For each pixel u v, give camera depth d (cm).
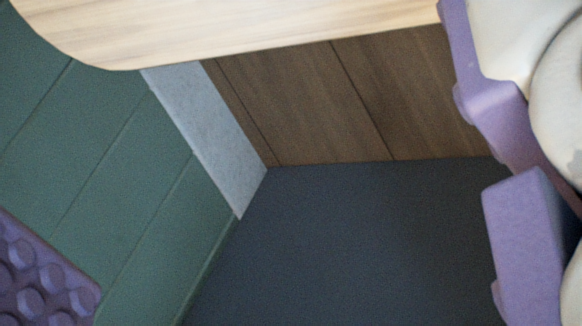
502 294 6.2
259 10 37.3
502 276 6.3
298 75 154.8
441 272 140.3
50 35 42.2
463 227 144.1
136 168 149.9
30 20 42.1
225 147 164.2
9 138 133.6
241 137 167.2
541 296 6.1
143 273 150.1
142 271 150.0
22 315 10.9
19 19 135.5
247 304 151.4
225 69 159.5
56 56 139.9
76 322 11.5
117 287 146.3
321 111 158.1
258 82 158.8
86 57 42.3
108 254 145.3
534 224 6.4
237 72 159.0
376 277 144.5
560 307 6.0
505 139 7.4
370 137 158.0
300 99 158.0
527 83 7.1
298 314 145.9
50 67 139.0
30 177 135.9
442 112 149.3
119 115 148.0
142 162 150.9
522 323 6.0
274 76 156.7
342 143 161.1
